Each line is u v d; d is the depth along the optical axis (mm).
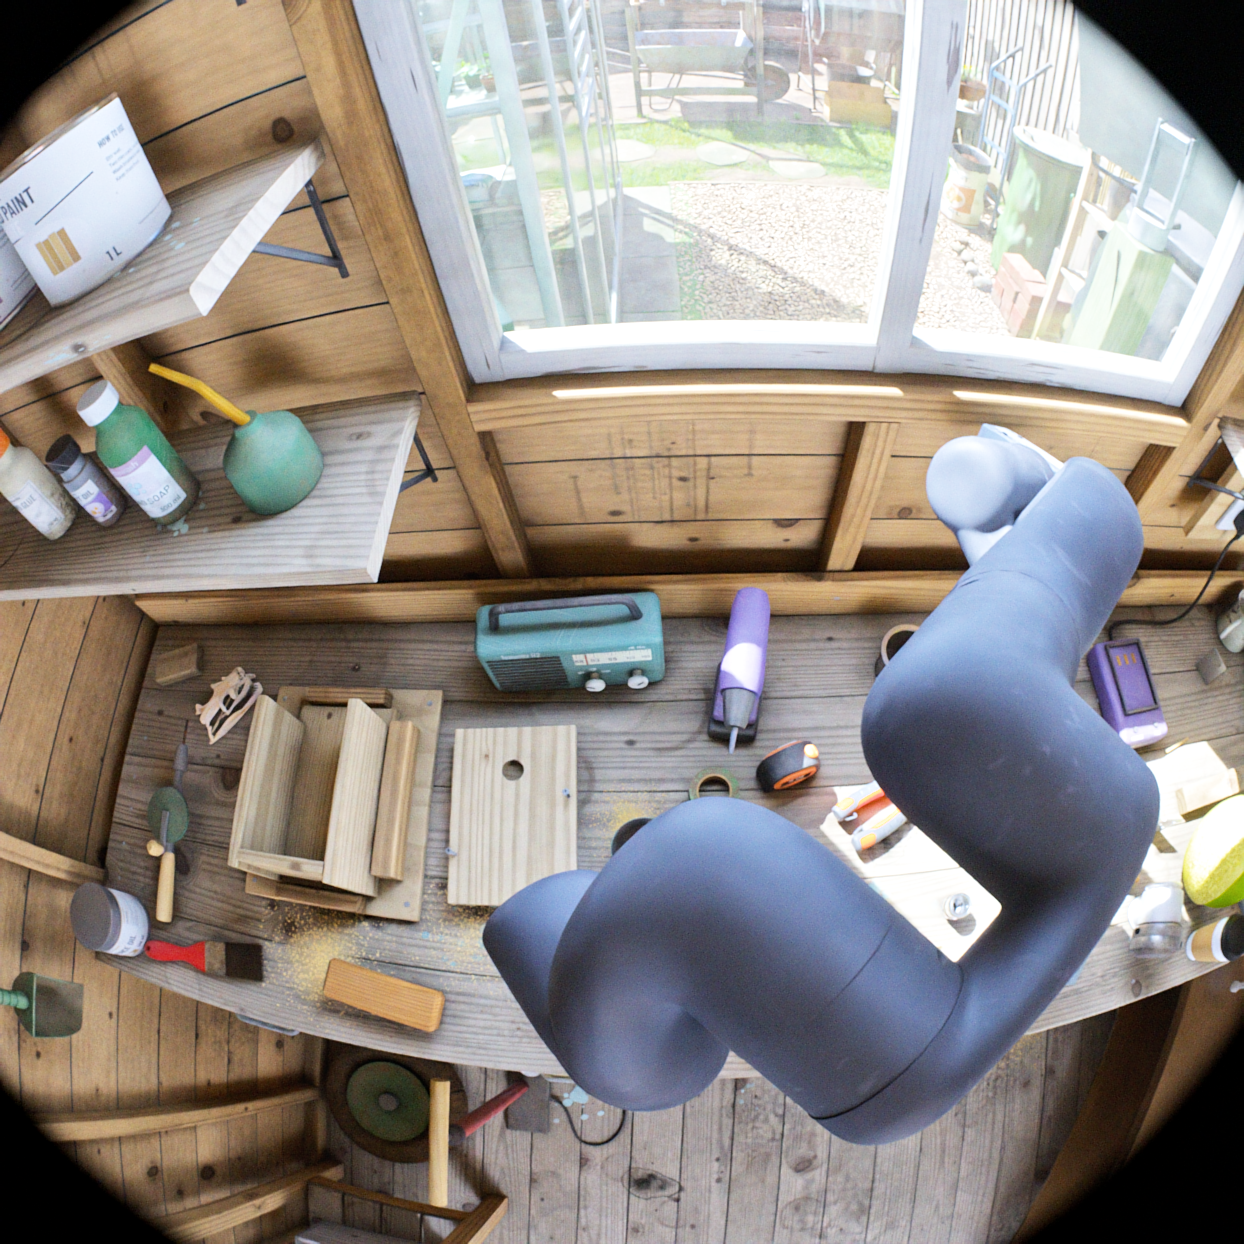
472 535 893
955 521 446
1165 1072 756
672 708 868
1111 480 344
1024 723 204
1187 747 723
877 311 545
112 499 562
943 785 217
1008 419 586
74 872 747
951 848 225
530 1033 683
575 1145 1249
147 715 944
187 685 963
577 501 823
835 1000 192
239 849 688
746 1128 1229
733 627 732
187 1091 893
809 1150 1174
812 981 196
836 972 196
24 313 332
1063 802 192
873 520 825
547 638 794
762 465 750
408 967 734
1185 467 650
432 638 956
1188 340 477
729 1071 637
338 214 474
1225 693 746
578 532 880
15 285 322
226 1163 911
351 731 750
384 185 414
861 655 872
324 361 624
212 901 787
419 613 951
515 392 624
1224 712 732
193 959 730
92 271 299
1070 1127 1035
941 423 605
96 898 700
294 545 526
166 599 953
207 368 618
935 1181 1056
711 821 233
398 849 772
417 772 848
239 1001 713
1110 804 185
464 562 951
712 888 215
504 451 747
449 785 848
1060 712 205
